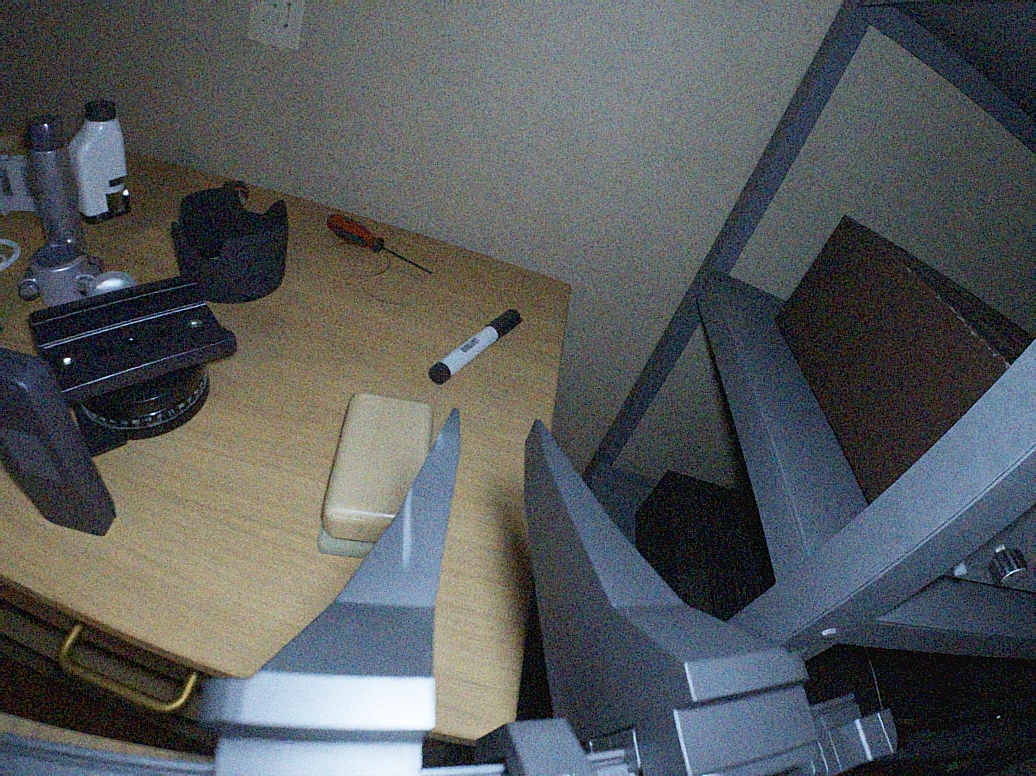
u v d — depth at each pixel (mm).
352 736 54
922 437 278
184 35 425
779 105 472
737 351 436
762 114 481
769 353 455
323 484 288
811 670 502
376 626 65
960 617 270
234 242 331
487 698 232
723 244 534
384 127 510
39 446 156
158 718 598
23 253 310
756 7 410
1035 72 309
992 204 508
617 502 766
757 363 427
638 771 77
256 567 234
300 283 424
